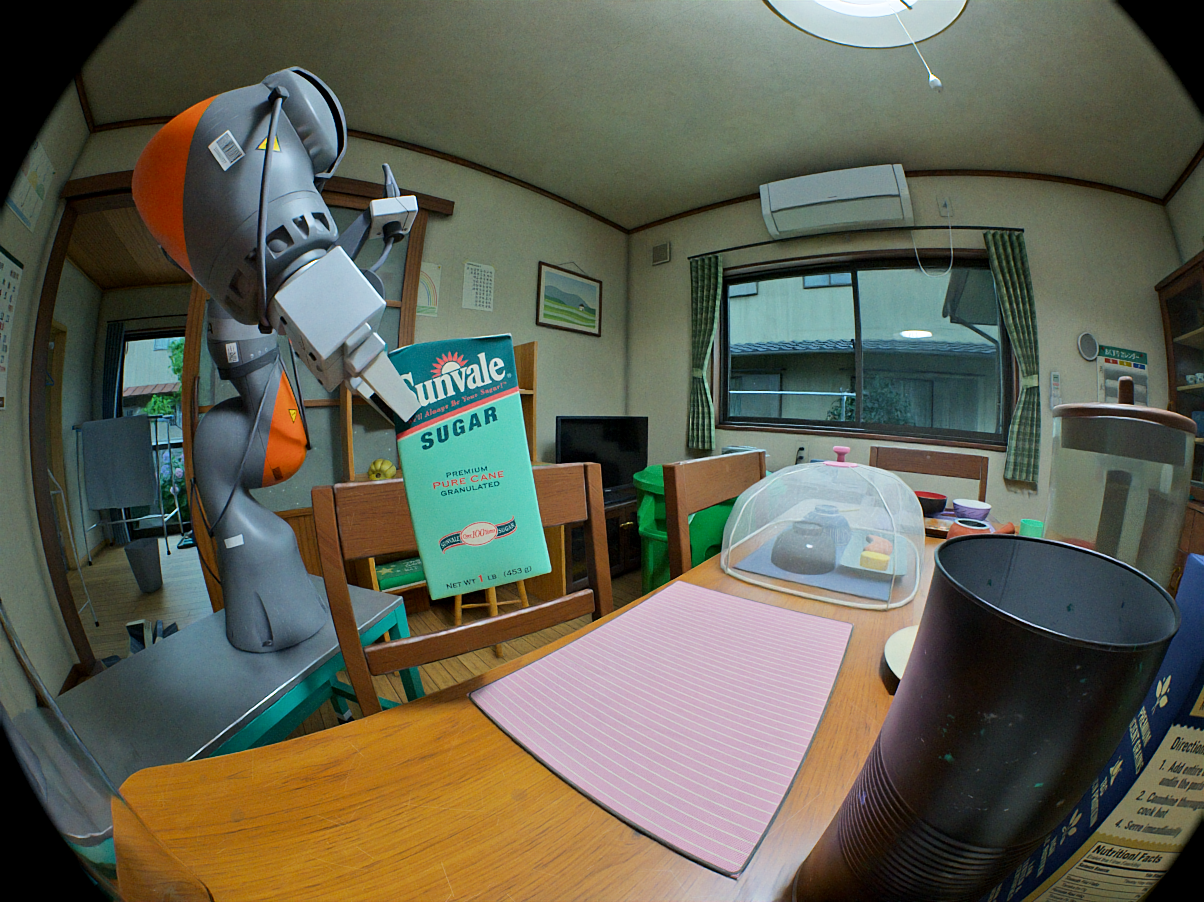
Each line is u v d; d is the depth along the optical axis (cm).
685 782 20.3
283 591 48.4
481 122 123.6
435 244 153.8
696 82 102.8
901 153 115.8
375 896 8.5
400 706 25.4
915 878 5.1
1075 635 7.3
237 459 42.0
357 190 113.1
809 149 135.7
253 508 47.3
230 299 13.8
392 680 111.5
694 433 225.8
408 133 119.0
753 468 92.8
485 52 80.4
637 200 209.1
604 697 29.8
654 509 132.8
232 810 8.6
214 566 88.7
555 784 20.1
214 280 12.4
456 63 82.9
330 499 37.9
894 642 32.0
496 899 10.7
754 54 81.9
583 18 69.6
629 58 91.0
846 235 157.4
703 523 123.2
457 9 55.9
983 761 5.1
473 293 174.7
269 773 13.4
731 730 25.2
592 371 244.8
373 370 19.5
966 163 100.6
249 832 8.0
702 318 214.1
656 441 258.3
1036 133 54.2
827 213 150.8
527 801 18.4
